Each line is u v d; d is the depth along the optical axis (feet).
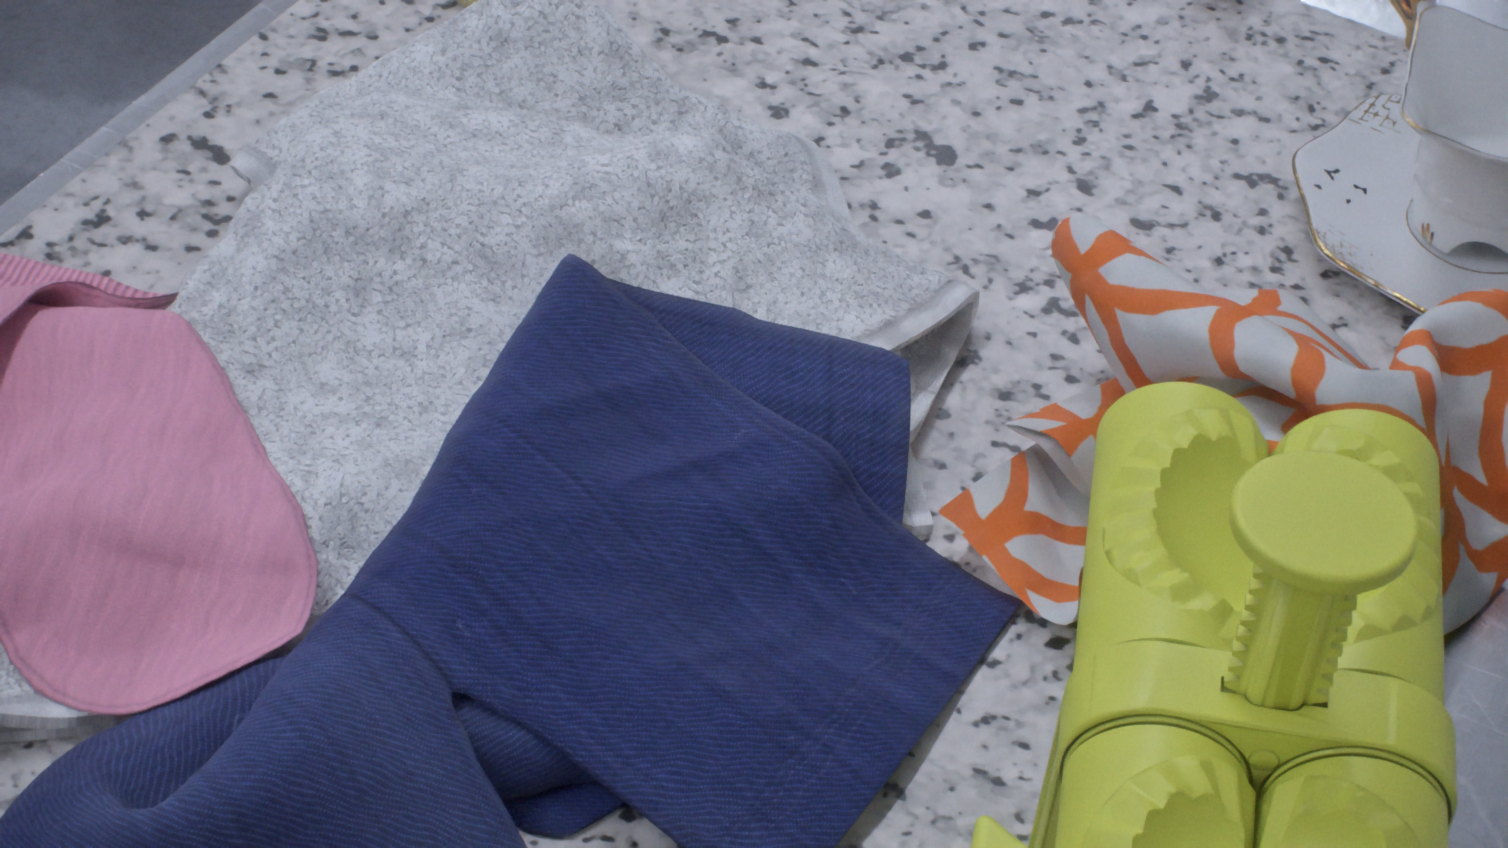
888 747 2.423
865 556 2.577
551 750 2.355
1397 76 3.213
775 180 2.758
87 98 7.771
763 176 2.751
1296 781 2.004
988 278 2.910
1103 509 2.204
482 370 2.638
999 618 2.562
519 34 2.865
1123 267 2.640
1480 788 2.486
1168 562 2.120
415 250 2.680
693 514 2.523
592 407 2.565
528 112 2.851
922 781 2.433
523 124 2.826
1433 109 2.961
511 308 2.666
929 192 3.001
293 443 2.566
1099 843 1.942
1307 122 3.139
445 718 2.318
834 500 2.577
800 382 2.654
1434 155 2.890
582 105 2.867
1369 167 3.056
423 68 2.948
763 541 2.537
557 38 2.862
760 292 2.703
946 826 2.400
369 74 2.960
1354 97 3.178
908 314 2.744
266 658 2.403
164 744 2.325
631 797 2.341
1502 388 2.694
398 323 2.661
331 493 2.520
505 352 2.582
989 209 2.989
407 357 2.645
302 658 2.306
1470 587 2.595
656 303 2.684
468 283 2.672
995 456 2.724
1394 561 1.880
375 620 2.348
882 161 3.033
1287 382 2.521
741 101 3.088
